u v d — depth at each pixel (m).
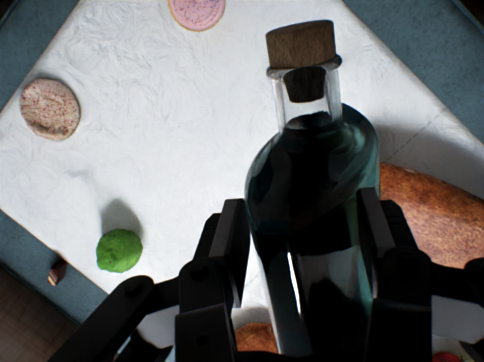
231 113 0.494
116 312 0.110
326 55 0.150
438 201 0.439
